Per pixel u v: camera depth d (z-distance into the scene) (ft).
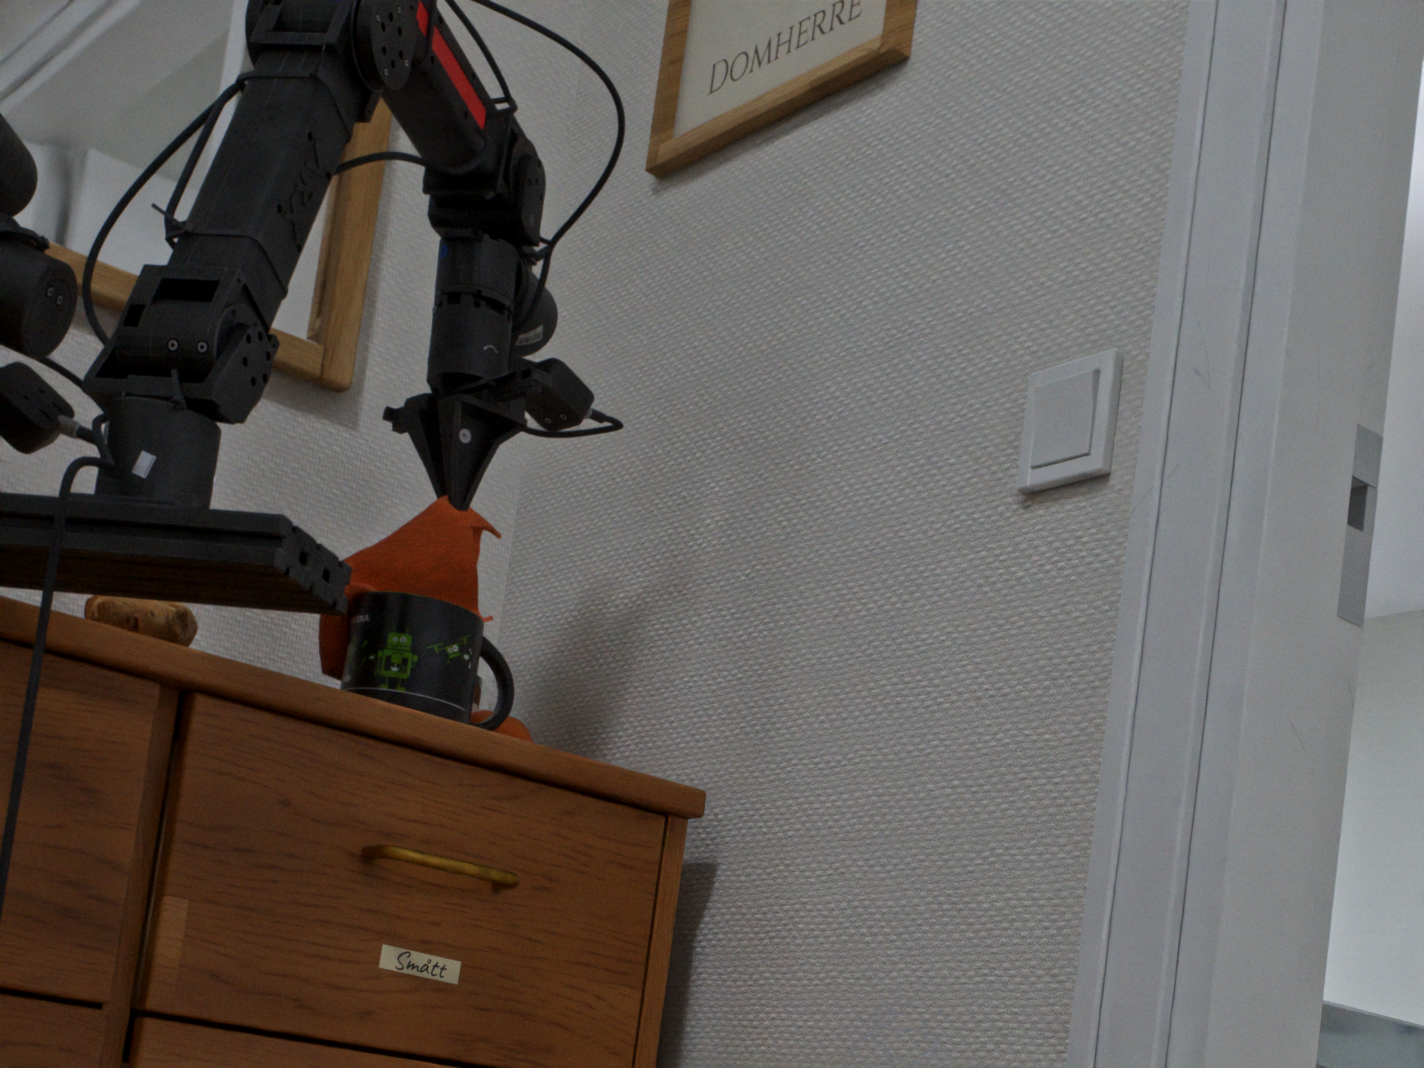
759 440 5.757
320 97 4.441
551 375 5.497
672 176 6.282
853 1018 5.114
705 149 6.117
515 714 6.482
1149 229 4.773
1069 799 4.690
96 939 4.543
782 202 5.845
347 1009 4.914
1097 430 4.750
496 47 6.597
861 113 5.638
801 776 5.403
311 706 4.807
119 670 4.599
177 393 4.080
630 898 5.406
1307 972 4.577
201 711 4.684
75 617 4.470
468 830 5.109
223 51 5.999
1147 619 4.541
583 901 5.317
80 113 5.747
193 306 4.169
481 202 5.370
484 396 5.270
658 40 6.456
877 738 5.205
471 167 5.071
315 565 4.088
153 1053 4.625
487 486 6.597
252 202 4.298
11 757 4.425
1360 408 4.668
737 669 5.674
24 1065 4.450
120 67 5.815
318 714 4.822
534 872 5.226
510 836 5.182
